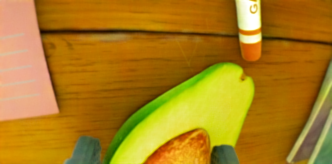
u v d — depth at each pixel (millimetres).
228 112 142
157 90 150
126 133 119
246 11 126
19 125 136
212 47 145
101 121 150
